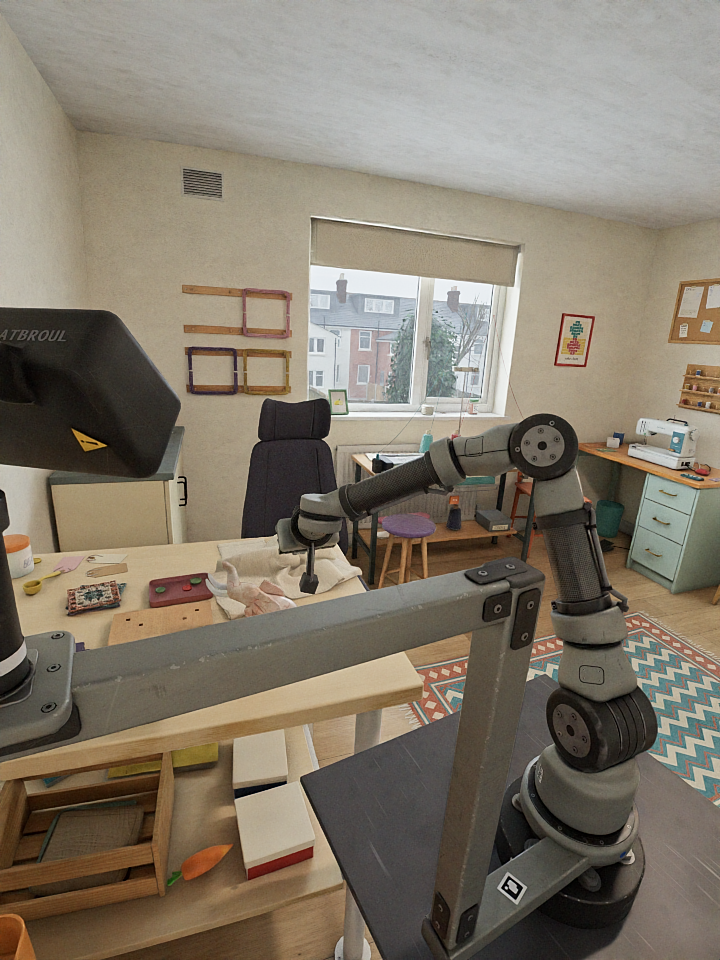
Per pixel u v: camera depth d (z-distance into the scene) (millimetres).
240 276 2656
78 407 175
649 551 3030
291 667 233
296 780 1205
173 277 2549
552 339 3437
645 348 3643
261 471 1911
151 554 1241
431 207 2888
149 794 1128
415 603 265
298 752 1290
